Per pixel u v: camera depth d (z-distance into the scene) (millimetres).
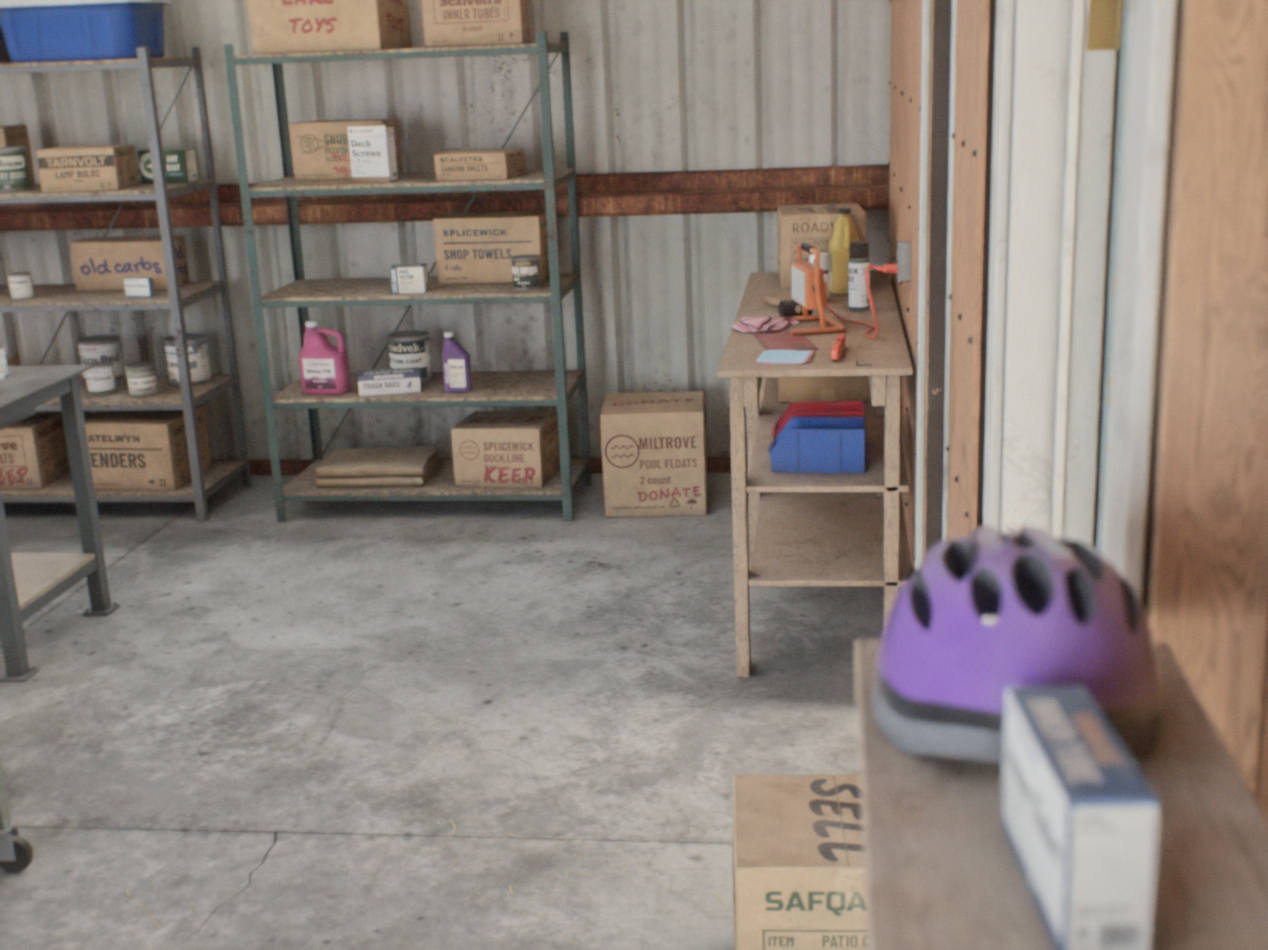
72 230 6634
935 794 892
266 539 5878
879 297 5190
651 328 6439
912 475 4338
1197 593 1162
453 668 4576
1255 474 1132
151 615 5123
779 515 4918
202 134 6207
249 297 6619
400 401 5897
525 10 5664
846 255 5214
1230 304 1100
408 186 5658
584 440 6372
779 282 5598
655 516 5959
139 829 3704
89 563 5065
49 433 6348
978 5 2372
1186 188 1082
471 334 6536
